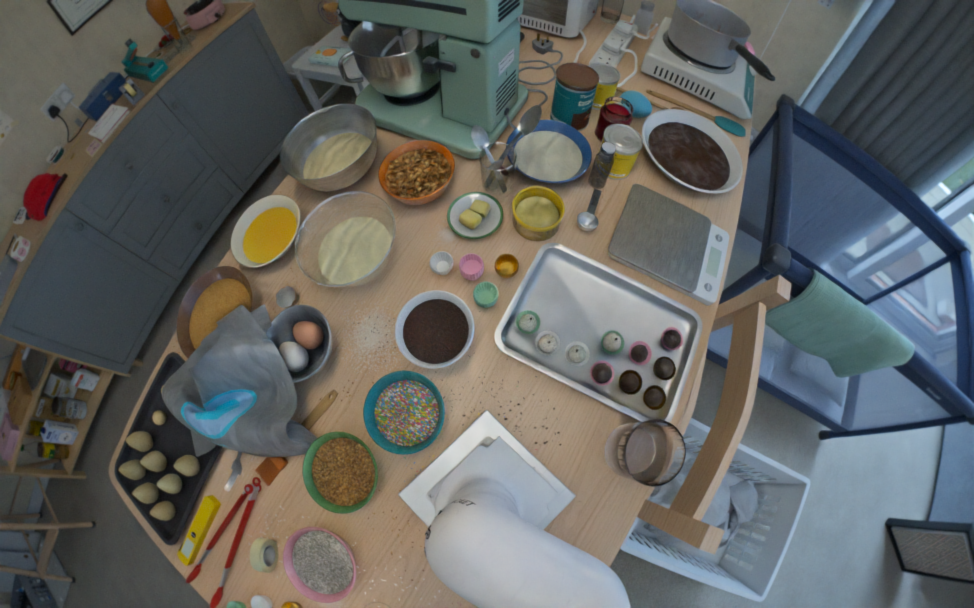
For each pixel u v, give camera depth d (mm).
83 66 796
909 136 602
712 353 1120
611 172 656
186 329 573
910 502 913
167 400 484
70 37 679
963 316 576
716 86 686
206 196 1346
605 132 618
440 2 446
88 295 966
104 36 808
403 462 515
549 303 589
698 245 588
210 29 992
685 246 589
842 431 982
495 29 474
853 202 876
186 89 1013
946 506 742
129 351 1234
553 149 672
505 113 677
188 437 531
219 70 1095
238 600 430
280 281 630
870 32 506
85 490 1134
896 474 982
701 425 940
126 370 1238
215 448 524
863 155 725
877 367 589
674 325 564
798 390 973
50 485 1125
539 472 468
